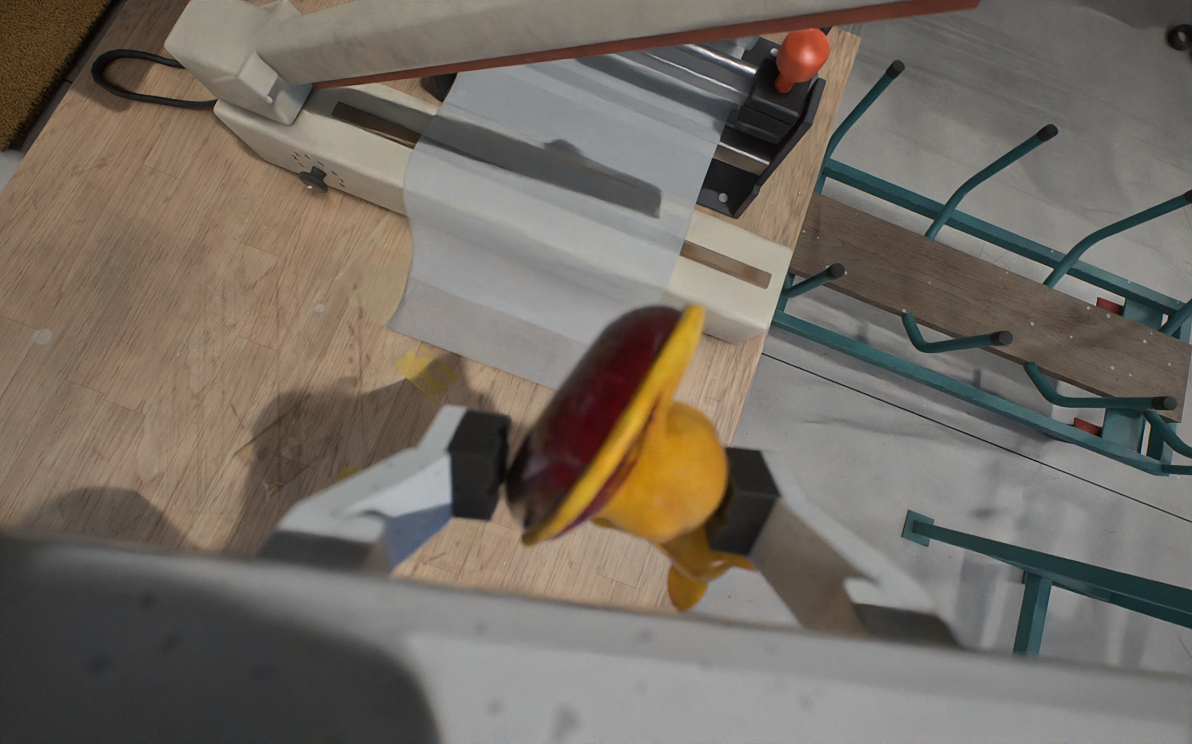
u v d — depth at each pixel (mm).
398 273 420
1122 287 1291
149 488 377
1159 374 1225
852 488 1332
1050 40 1633
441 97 442
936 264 1214
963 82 1574
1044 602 1131
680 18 170
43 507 368
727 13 162
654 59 337
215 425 388
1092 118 1600
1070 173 1559
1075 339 1218
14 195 401
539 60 222
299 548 57
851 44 501
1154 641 1346
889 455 1357
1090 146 1582
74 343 387
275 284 409
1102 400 999
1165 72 1658
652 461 74
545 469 66
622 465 65
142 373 389
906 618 61
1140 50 1663
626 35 185
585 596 394
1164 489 1419
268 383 397
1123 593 827
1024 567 1139
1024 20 1636
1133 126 1611
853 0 144
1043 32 1636
